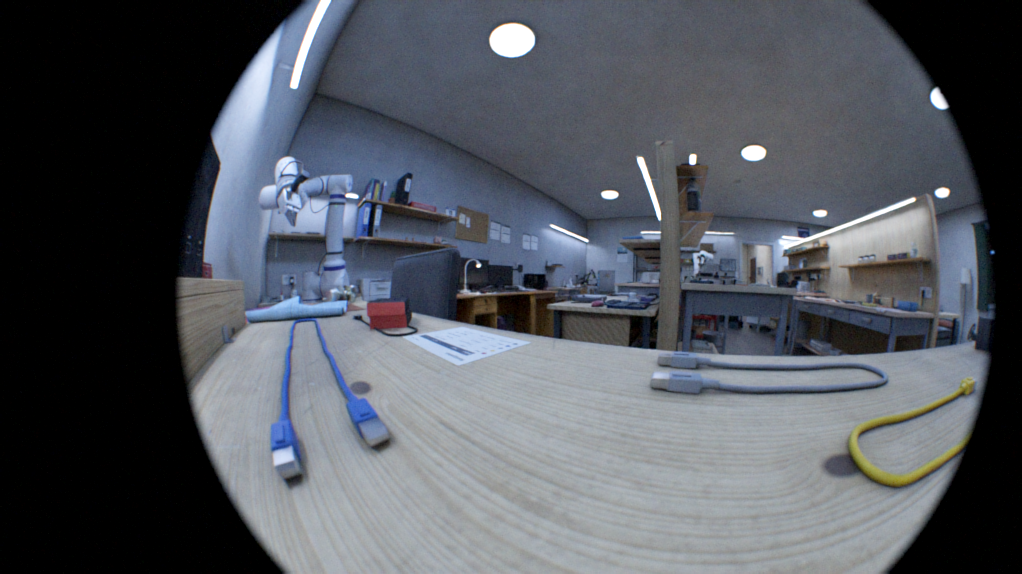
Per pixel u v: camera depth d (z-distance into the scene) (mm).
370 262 1654
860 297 1371
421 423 93
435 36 690
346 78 600
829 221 3599
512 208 3695
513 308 3686
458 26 675
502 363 199
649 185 1716
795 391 115
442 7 448
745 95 1282
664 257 1184
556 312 1497
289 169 241
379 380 125
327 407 71
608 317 1418
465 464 72
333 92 637
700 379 141
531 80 1456
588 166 3339
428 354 200
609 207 5486
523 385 158
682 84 1395
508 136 2386
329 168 1012
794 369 154
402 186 1706
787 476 51
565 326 1535
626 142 2578
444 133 2056
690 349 2357
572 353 240
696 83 1336
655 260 2246
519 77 1396
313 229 1018
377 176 1542
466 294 2305
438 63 984
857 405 71
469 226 2869
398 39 551
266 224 491
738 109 1514
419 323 343
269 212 507
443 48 842
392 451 65
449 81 1245
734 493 54
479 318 2738
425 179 2116
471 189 2819
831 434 62
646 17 734
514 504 57
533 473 74
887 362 100
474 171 2805
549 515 54
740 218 5072
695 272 3823
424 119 1681
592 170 3482
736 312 1086
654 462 81
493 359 208
